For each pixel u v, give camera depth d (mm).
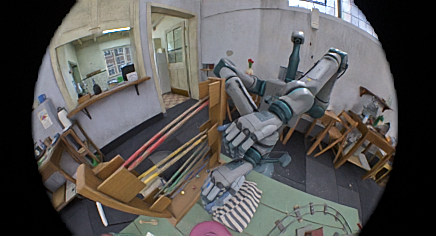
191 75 2309
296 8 570
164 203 195
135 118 1370
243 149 184
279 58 1215
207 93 260
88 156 691
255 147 231
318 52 765
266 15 906
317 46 728
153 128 1618
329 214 145
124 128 1235
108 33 1435
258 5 850
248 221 228
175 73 2602
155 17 1947
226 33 1460
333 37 473
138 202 137
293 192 306
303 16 591
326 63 152
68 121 374
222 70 362
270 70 1414
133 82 1002
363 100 463
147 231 178
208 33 1641
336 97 844
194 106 223
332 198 466
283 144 1321
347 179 532
